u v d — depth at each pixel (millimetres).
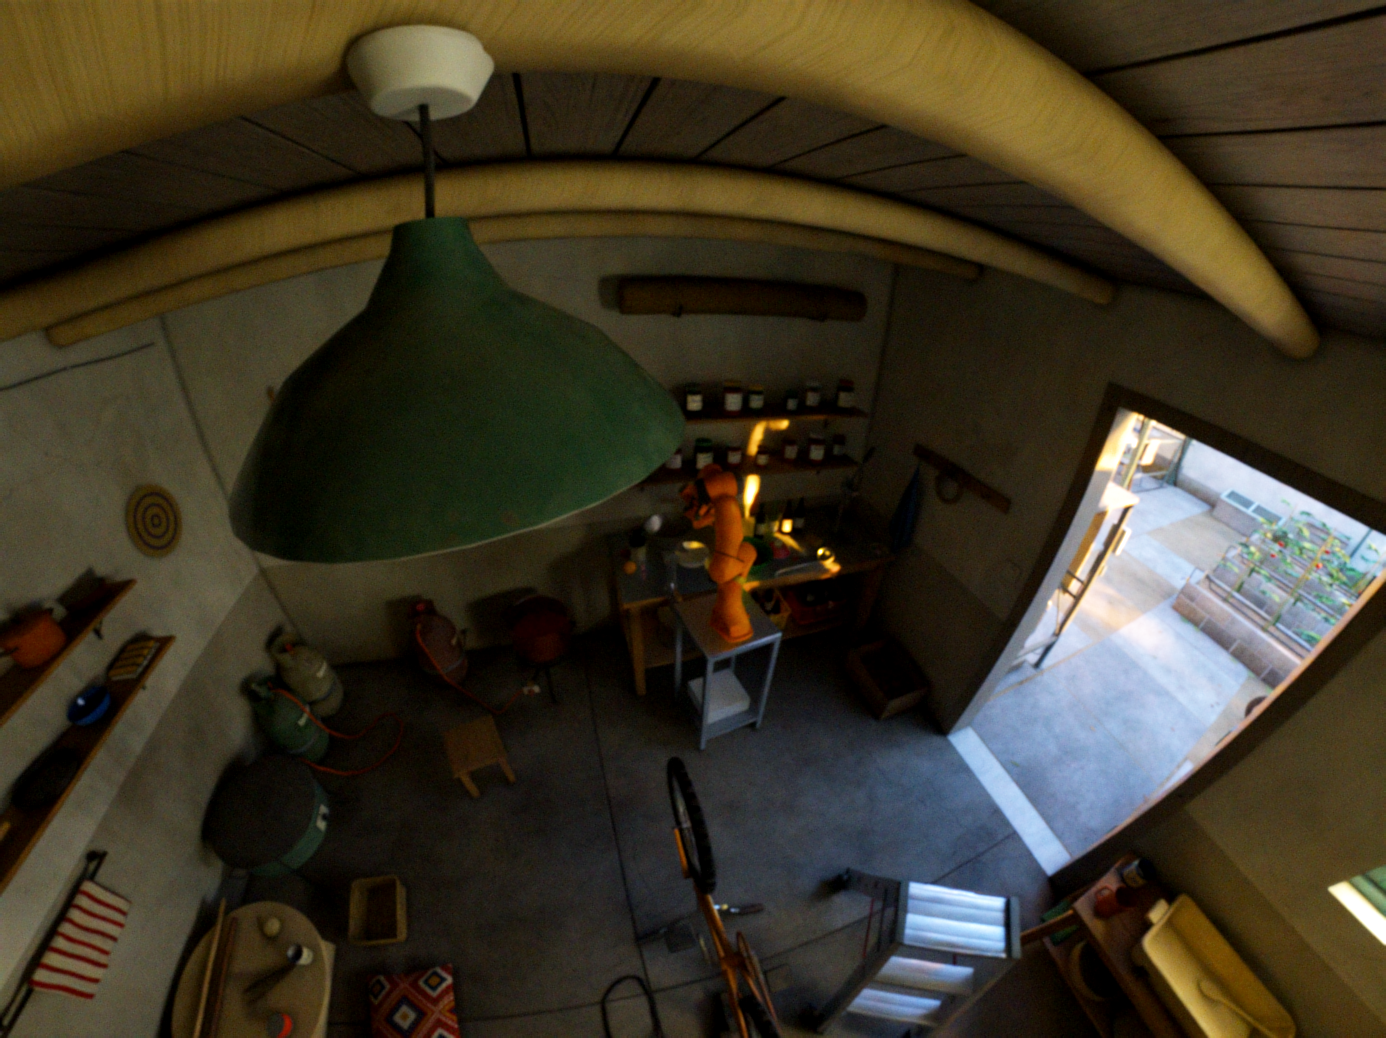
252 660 1888
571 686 2679
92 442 966
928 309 2088
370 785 1944
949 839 1804
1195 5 100
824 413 2406
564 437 192
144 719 1079
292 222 551
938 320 2041
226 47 96
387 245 1111
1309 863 558
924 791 2053
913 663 2631
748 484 2781
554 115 463
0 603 599
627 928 1522
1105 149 220
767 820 1978
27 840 464
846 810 2003
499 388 182
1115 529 2084
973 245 934
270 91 129
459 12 126
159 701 1180
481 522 166
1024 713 2418
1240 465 4843
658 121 511
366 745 2148
